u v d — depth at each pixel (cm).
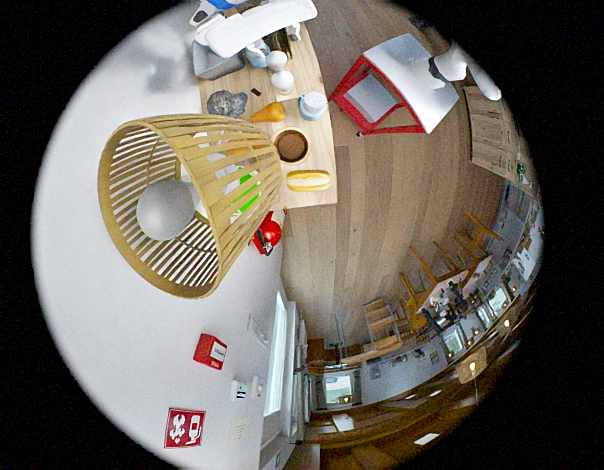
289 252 180.1
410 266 187.1
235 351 44.3
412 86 23.3
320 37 47.5
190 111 30.3
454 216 132.3
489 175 72.8
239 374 40.8
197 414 13.6
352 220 152.6
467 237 147.6
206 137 7.3
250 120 37.4
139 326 14.6
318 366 374.9
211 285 12.2
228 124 11.7
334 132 107.2
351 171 125.1
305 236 166.7
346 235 163.1
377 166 119.0
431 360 238.2
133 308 14.8
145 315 17.0
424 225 147.1
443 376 147.0
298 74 29.2
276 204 55.5
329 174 46.0
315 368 365.0
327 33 42.4
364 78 55.2
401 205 137.3
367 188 132.3
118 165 7.7
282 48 20.7
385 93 58.7
